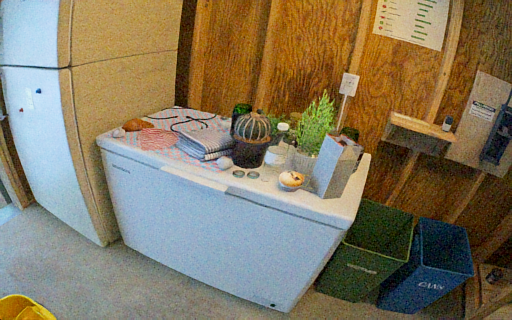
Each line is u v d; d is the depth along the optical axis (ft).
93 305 3.621
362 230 4.837
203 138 3.277
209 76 5.217
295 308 4.120
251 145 2.948
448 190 4.252
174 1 3.820
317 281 4.712
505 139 3.030
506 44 2.579
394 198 4.530
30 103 3.425
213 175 2.979
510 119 2.877
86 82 3.219
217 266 3.871
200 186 2.938
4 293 3.192
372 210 4.576
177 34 4.327
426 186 4.430
